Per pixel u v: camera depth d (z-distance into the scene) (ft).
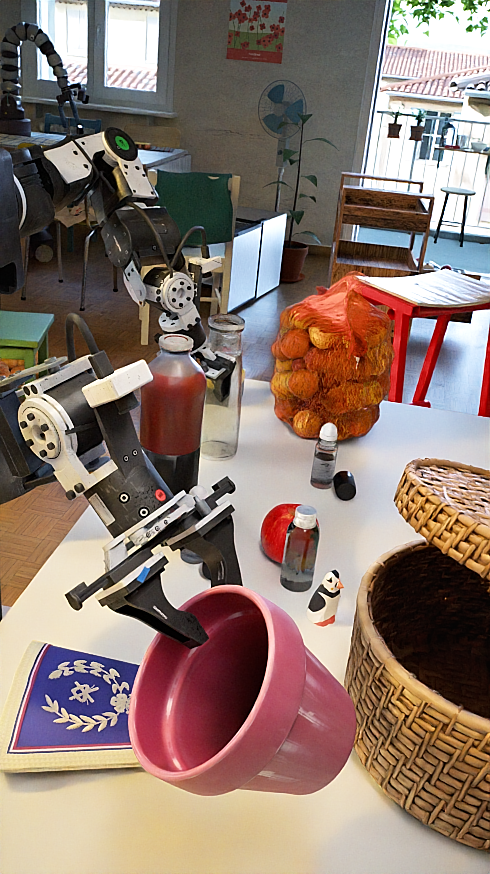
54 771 2.385
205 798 2.347
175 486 3.518
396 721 2.248
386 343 4.538
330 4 18.019
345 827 2.299
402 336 7.598
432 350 9.069
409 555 2.770
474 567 2.008
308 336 4.463
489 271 20.326
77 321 1.816
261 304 15.857
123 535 1.957
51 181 3.392
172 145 18.307
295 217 16.702
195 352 3.882
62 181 3.444
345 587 3.349
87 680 2.621
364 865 2.195
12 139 15.852
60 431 1.906
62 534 7.975
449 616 2.998
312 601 3.095
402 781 2.286
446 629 3.018
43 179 3.404
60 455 1.952
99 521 3.639
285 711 1.701
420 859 2.227
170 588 3.238
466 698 2.784
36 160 3.375
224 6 18.499
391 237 23.196
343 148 19.190
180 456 3.461
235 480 4.098
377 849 2.243
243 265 15.022
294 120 17.976
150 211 3.771
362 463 4.398
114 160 3.744
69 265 17.247
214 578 2.108
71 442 1.934
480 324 15.953
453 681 2.863
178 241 3.797
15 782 2.338
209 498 2.153
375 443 4.644
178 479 3.508
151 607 1.905
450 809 2.202
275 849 2.216
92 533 3.547
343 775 2.467
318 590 3.069
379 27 16.217
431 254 21.561
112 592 1.893
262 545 3.461
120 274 16.951
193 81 19.305
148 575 1.894
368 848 2.244
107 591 1.906
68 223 14.142
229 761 1.664
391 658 2.247
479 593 2.952
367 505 3.986
